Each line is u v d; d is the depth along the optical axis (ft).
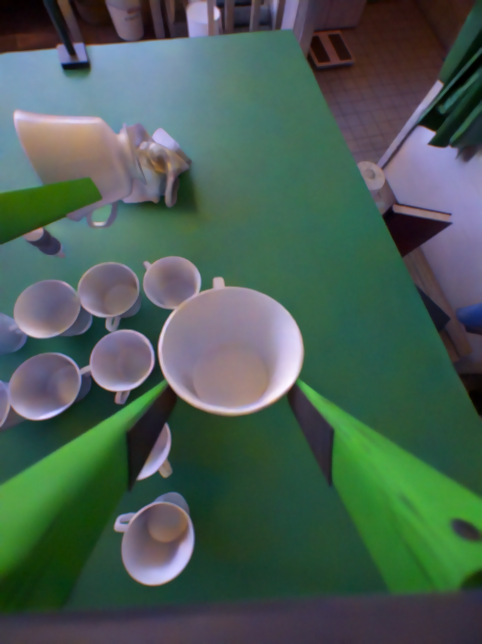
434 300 2.796
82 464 0.219
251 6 4.283
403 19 6.312
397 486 0.197
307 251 1.729
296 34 4.142
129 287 1.474
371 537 0.215
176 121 1.874
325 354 1.569
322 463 0.324
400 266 1.779
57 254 1.451
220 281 0.612
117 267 1.313
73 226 1.595
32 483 0.192
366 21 6.142
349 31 5.988
